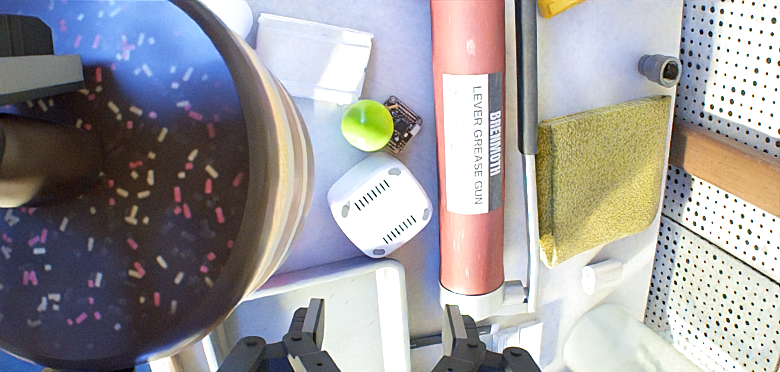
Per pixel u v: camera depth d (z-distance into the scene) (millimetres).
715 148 536
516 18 414
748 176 501
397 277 469
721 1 521
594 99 515
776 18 465
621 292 628
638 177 551
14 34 79
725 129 552
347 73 418
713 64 550
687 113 600
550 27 472
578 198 531
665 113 533
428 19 433
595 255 590
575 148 506
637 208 565
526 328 581
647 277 636
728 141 532
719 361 610
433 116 465
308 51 402
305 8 398
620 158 533
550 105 500
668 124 546
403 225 456
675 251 659
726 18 520
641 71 517
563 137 496
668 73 505
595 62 501
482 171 435
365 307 506
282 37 392
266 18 383
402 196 446
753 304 552
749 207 539
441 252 485
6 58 70
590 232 553
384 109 415
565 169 511
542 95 494
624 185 548
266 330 480
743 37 505
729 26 519
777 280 517
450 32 396
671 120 560
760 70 495
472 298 479
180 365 452
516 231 539
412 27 431
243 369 214
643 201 565
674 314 677
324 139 440
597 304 620
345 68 416
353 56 415
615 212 556
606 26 491
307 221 460
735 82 527
